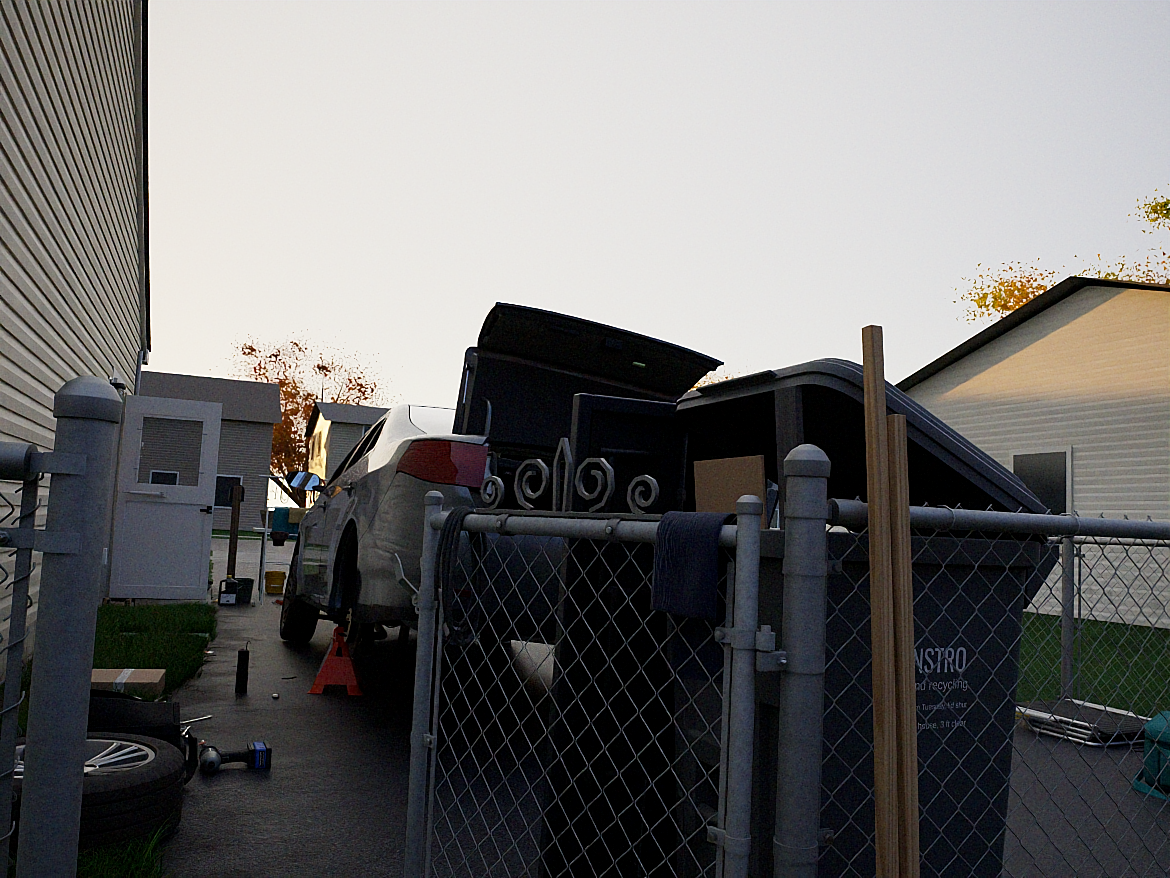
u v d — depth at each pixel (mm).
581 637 1877
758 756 1506
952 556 1519
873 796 1465
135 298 9084
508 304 3730
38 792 899
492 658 6174
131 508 8689
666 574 1392
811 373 1484
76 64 4871
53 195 4615
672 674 1425
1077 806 3181
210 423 9020
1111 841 2800
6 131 3584
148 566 8711
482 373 3938
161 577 8750
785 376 1544
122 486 8660
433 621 1832
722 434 1996
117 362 8146
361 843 2543
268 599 9404
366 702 4497
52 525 929
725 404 1949
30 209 4124
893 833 1260
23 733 3325
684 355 4078
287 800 2887
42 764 902
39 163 4255
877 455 1346
